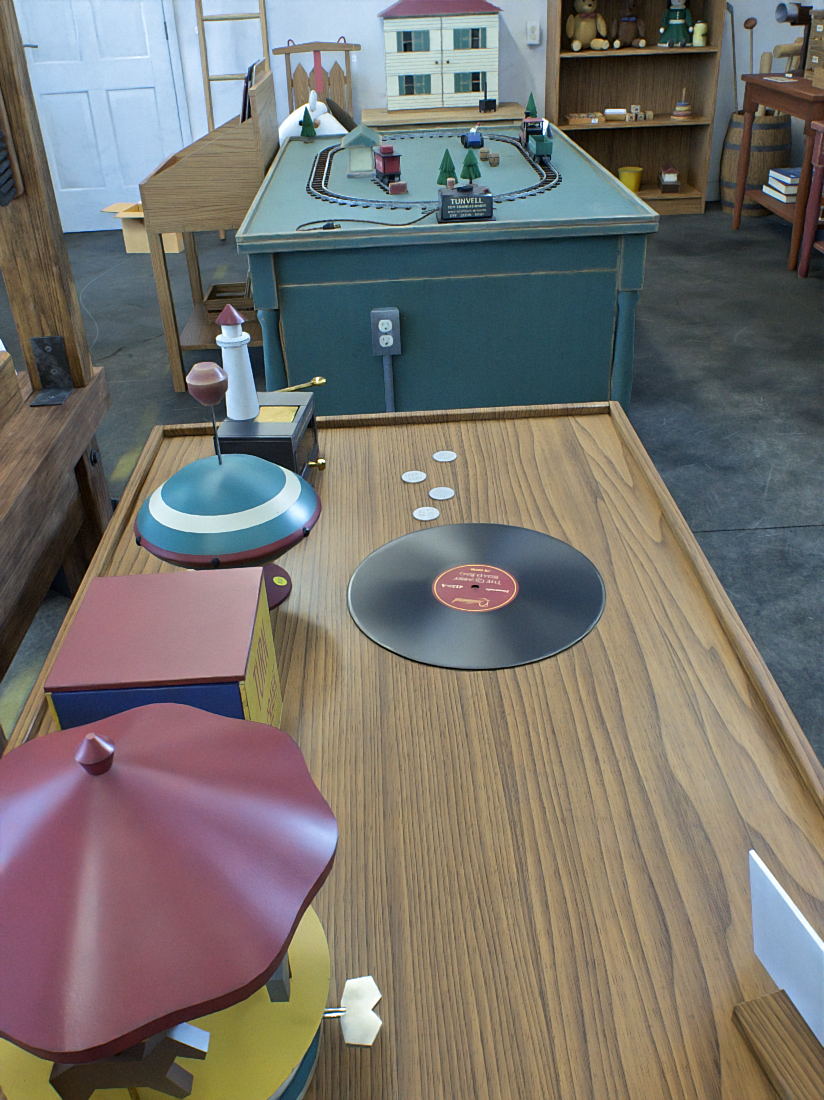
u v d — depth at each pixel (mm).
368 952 590
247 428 1080
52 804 419
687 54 5271
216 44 5178
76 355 1188
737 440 2899
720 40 4951
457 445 1203
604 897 618
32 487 1003
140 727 478
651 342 3656
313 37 5178
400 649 848
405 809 690
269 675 727
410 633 867
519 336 2418
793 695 1904
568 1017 548
